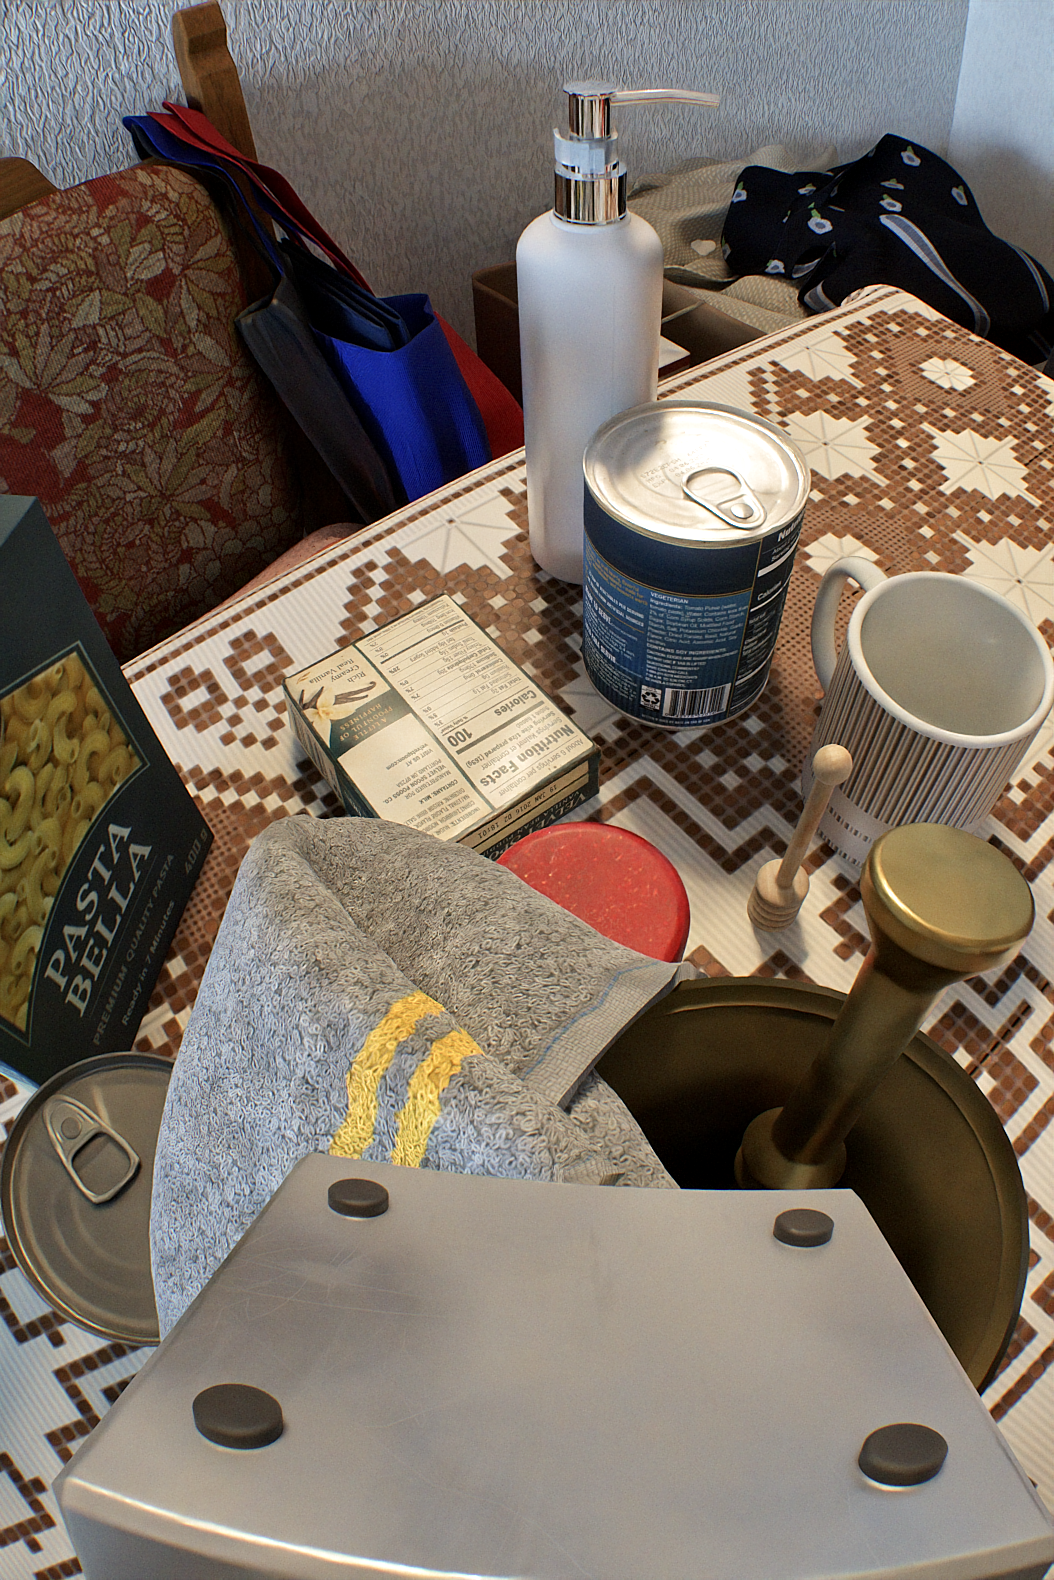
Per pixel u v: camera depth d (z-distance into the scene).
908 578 0.346
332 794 0.406
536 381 0.390
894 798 0.334
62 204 0.536
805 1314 0.066
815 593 0.471
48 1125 0.230
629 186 1.066
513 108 0.894
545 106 0.916
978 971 0.142
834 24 1.059
